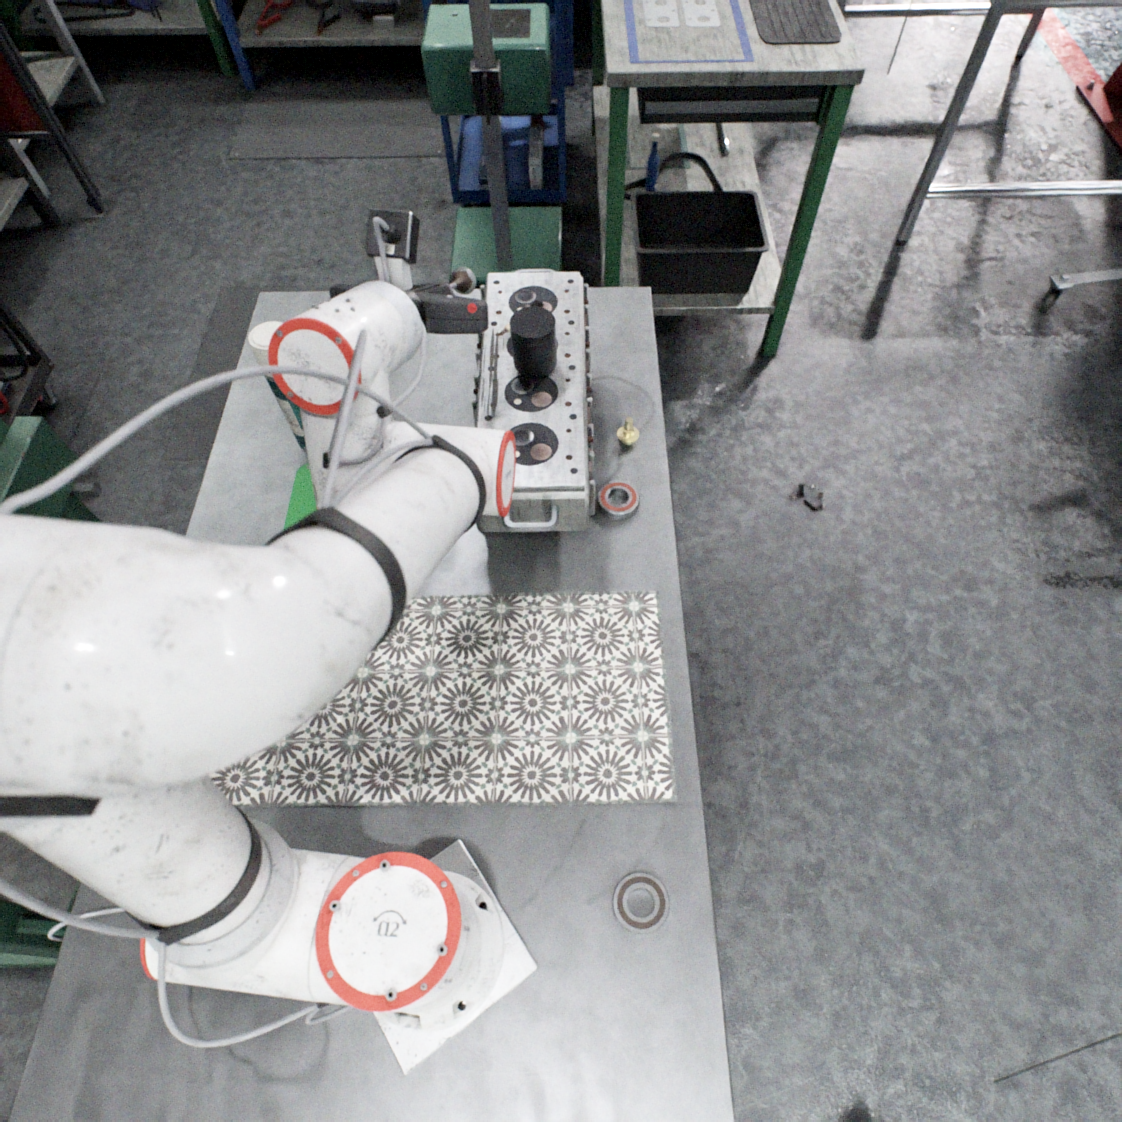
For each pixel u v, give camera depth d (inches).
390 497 18.15
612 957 30.88
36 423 47.09
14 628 10.66
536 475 36.79
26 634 10.63
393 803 34.05
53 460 48.43
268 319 50.81
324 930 23.47
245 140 123.62
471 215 104.69
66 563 11.23
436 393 47.25
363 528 15.81
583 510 37.61
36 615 10.72
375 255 27.61
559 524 38.65
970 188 102.28
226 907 21.08
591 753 35.22
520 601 39.43
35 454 46.82
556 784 34.48
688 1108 28.26
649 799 34.12
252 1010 29.93
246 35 126.20
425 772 34.77
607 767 34.88
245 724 12.00
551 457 37.36
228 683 11.58
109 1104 28.36
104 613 10.92
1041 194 103.19
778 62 68.42
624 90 69.34
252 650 11.82
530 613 39.06
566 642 38.20
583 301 44.18
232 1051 29.22
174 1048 29.28
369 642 14.61
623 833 33.42
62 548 11.50
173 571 11.68
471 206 111.05
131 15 129.78
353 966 22.96
